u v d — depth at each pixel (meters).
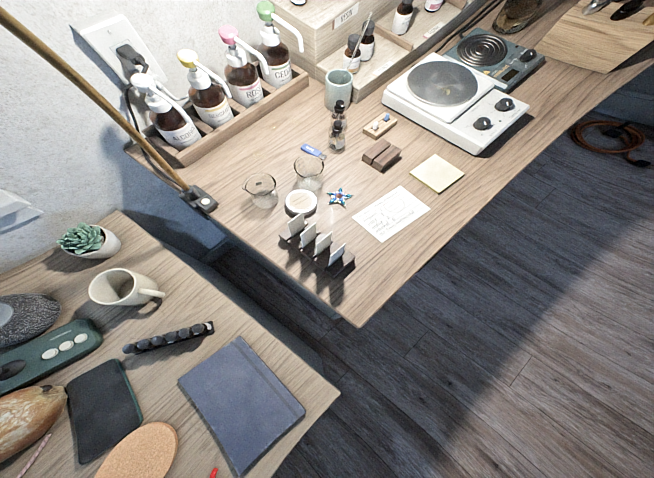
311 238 0.571
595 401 1.335
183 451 0.622
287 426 0.623
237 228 0.621
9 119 0.550
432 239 0.620
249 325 0.703
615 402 1.339
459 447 1.257
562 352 1.389
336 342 1.380
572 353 1.389
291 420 0.626
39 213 0.679
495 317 1.433
